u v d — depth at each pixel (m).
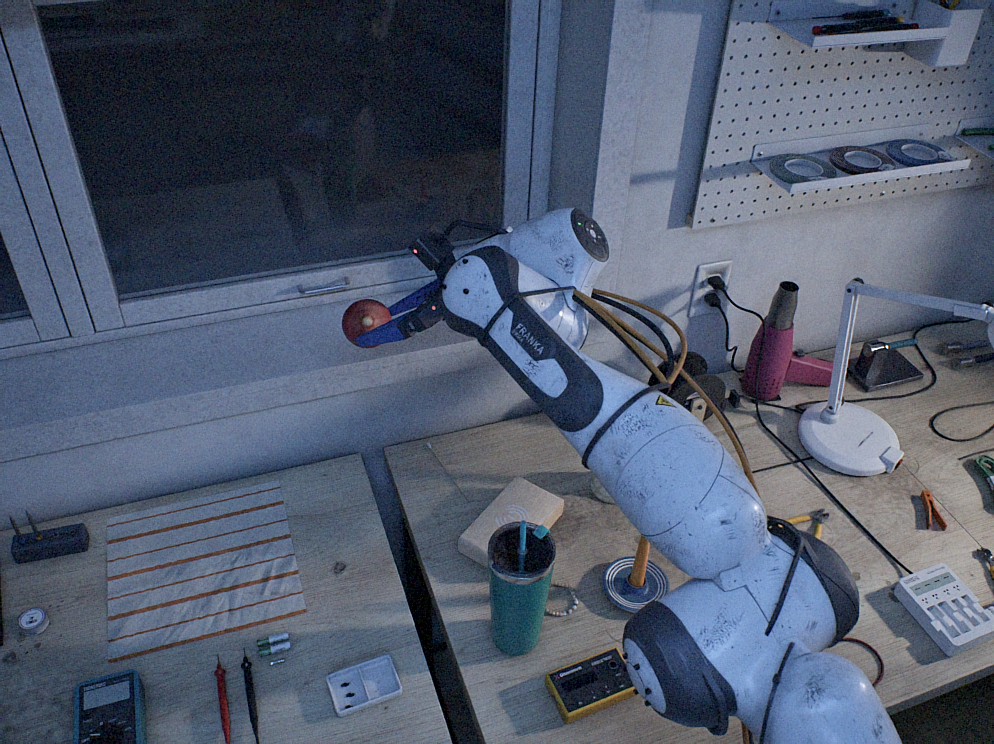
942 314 1.868
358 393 1.430
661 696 0.702
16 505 1.327
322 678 1.162
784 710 0.651
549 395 0.800
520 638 1.164
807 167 1.379
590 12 1.229
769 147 1.379
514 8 1.295
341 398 1.423
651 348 0.963
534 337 0.825
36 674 1.147
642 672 0.711
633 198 1.380
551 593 1.285
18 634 1.193
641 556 1.234
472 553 1.313
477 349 1.450
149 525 1.354
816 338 1.763
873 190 1.525
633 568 1.260
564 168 1.432
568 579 1.306
